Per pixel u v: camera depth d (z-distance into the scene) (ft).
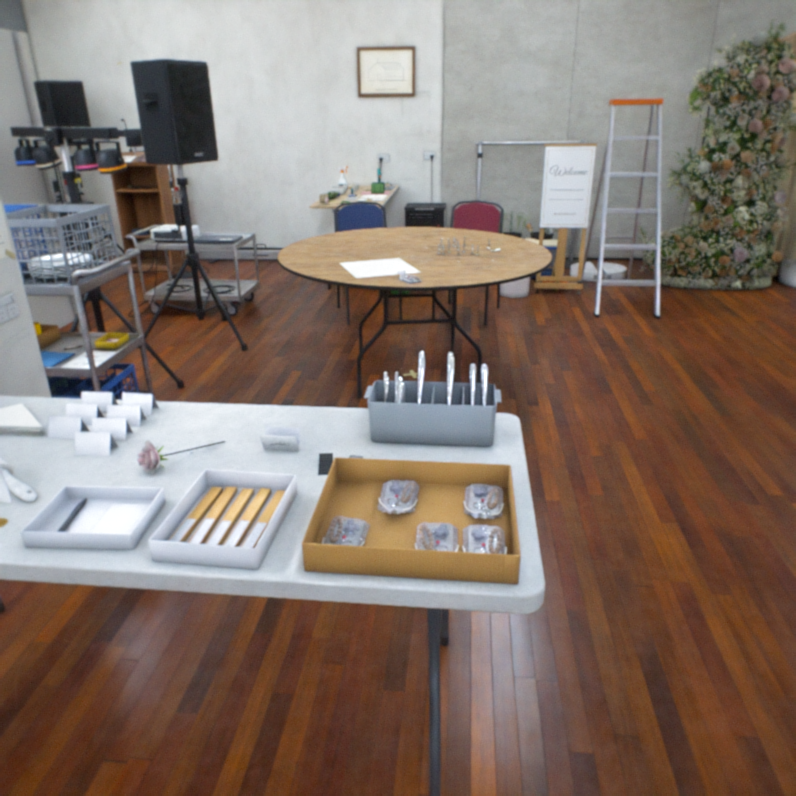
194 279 14.375
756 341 14.244
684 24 18.960
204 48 20.747
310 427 5.381
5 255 6.638
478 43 19.746
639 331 14.987
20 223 8.084
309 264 10.926
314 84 20.812
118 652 6.355
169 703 5.800
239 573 3.705
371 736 5.465
